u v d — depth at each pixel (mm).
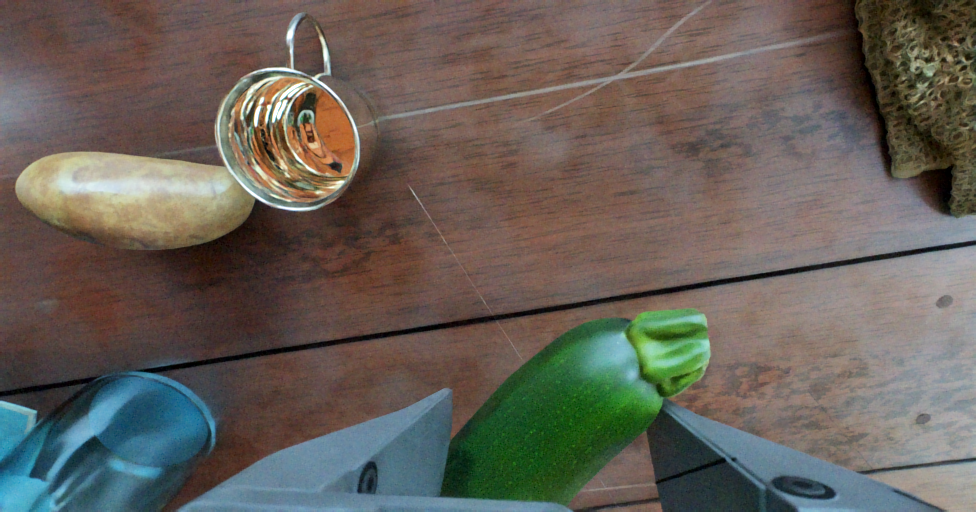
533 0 256
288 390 347
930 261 319
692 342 112
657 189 296
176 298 317
